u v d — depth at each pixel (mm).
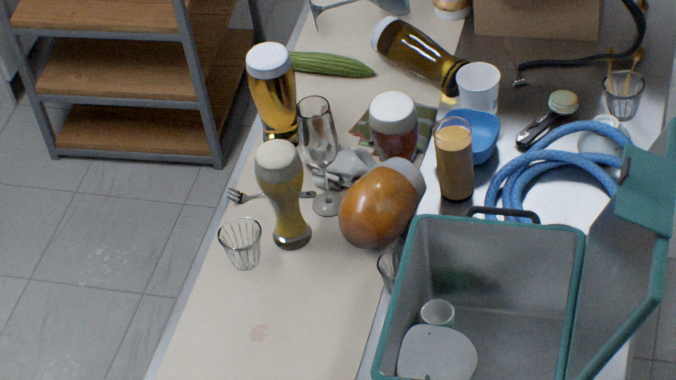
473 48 2523
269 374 2057
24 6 3414
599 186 2250
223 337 2116
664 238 1605
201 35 3611
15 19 3382
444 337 1988
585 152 2276
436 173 2312
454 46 2528
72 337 3285
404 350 1916
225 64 3818
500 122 2380
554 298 2032
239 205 2308
